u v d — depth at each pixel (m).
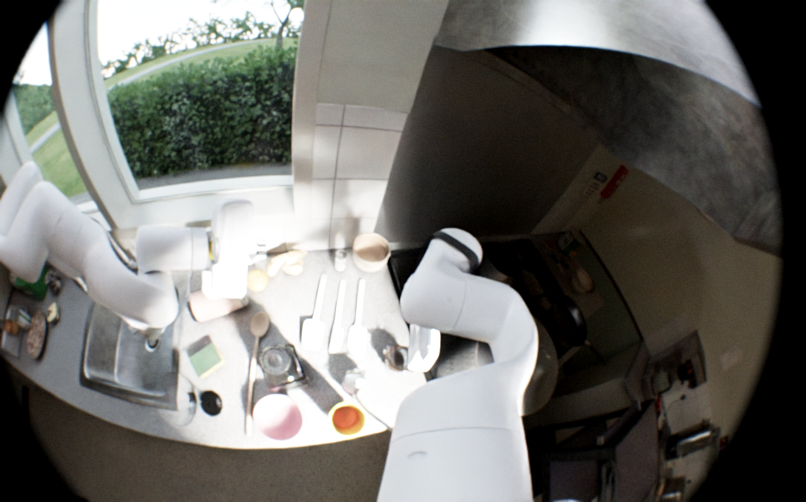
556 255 1.146
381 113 0.467
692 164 0.252
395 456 0.084
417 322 0.231
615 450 0.272
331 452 0.938
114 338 0.410
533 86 0.424
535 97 0.491
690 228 0.532
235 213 0.358
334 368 0.549
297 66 0.335
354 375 0.489
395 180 0.645
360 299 0.699
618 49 0.077
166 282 0.252
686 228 0.567
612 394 0.719
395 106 0.467
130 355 0.429
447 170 0.662
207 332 0.501
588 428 0.629
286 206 0.650
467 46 0.273
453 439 0.077
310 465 0.849
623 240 1.116
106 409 0.181
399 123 0.498
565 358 0.724
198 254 0.297
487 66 0.402
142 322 0.196
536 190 0.866
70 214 0.098
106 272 0.147
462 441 0.074
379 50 0.352
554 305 0.855
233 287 0.382
